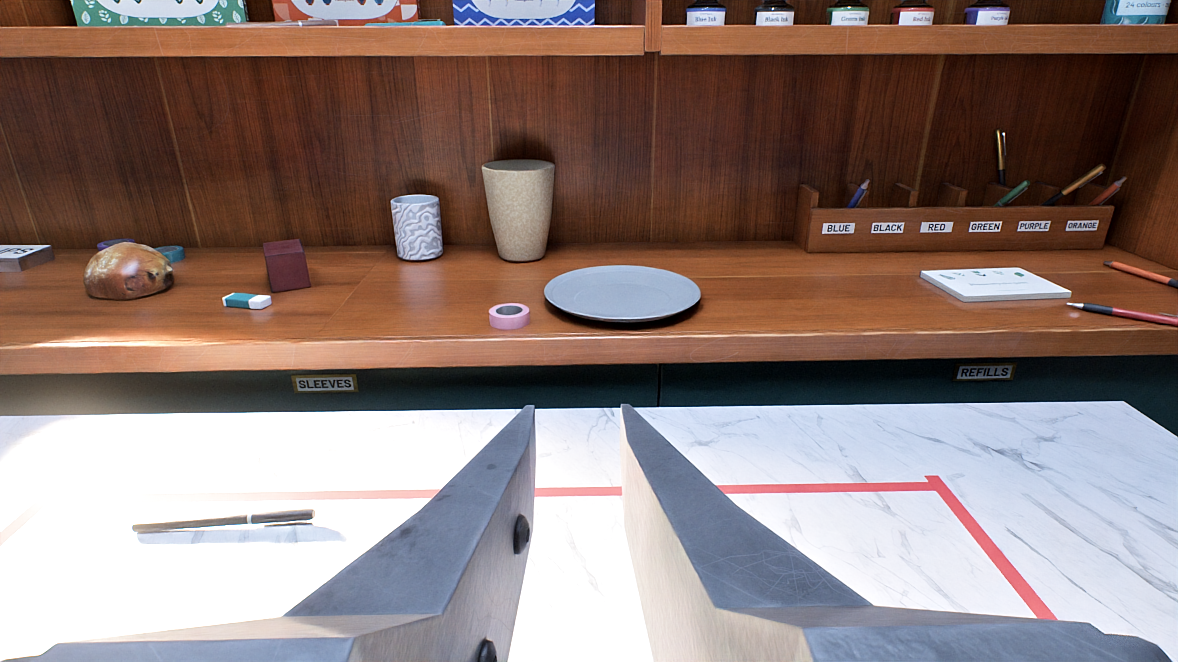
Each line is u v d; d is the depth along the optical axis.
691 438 0.695
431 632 0.066
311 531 0.565
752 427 0.714
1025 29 0.854
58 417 0.737
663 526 0.090
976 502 0.598
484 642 0.087
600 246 1.126
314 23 0.912
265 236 1.121
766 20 0.911
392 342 0.778
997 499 0.602
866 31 0.849
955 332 0.798
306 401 0.826
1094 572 0.520
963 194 1.071
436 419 0.731
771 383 0.838
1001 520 0.576
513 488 0.100
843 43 0.853
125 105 1.035
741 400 0.846
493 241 1.138
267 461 0.659
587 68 1.037
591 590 0.504
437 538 0.083
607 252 1.094
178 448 0.680
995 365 0.838
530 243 1.028
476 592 0.082
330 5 0.960
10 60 1.005
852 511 0.587
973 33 0.854
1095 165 1.122
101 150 1.059
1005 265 1.027
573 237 1.140
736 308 0.866
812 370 0.833
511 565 0.101
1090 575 0.517
